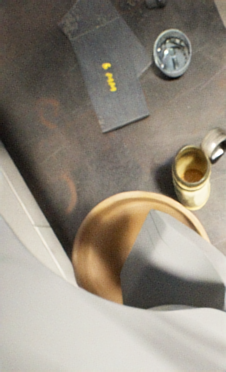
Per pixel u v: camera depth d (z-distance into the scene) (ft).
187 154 1.091
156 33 1.370
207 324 0.179
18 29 1.427
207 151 0.993
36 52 1.442
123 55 1.358
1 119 1.530
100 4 1.339
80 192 1.572
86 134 1.503
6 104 1.511
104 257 1.398
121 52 1.356
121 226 1.375
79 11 1.354
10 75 1.478
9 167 1.902
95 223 1.236
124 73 1.374
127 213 1.301
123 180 1.534
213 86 1.394
